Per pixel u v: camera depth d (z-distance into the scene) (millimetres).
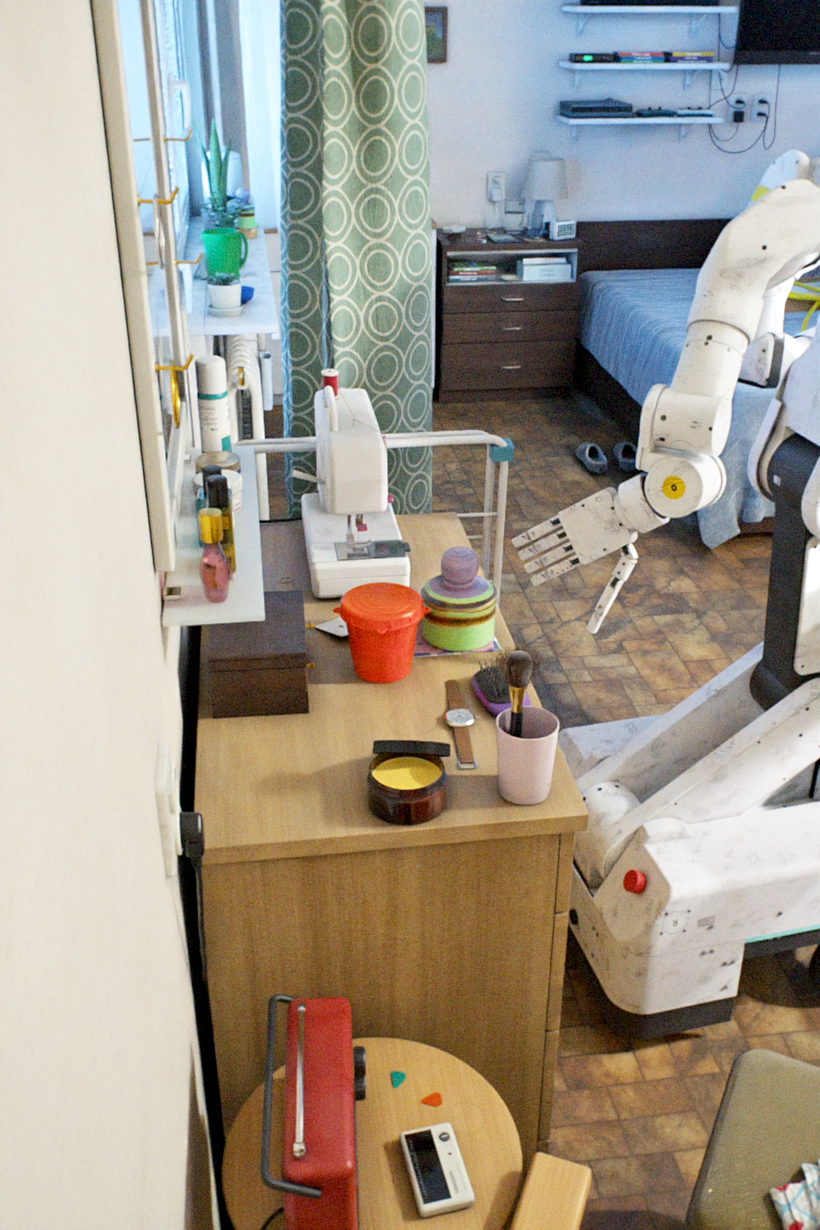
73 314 804
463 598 1655
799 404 1926
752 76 5336
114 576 934
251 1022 1449
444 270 5140
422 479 2295
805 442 1936
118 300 1094
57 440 706
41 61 737
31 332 643
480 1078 1395
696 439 1468
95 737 780
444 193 5376
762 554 4009
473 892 1404
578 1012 2207
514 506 4372
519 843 1379
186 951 1374
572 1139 1963
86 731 744
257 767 1437
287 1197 1152
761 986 2267
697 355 1482
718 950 2035
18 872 527
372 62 1886
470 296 5190
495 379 5383
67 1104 605
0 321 564
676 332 4559
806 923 2063
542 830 1360
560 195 5227
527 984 1487
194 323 3216
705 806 2097
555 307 5268
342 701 1571
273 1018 1305
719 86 5327
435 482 4581
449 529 2074
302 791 1394
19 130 647
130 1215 798
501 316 5251
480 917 1424
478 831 1347
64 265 778
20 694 555
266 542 2021
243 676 1507
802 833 2078
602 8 4886
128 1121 817
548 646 3439
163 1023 1079
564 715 3112
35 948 552
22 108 660
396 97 1912
